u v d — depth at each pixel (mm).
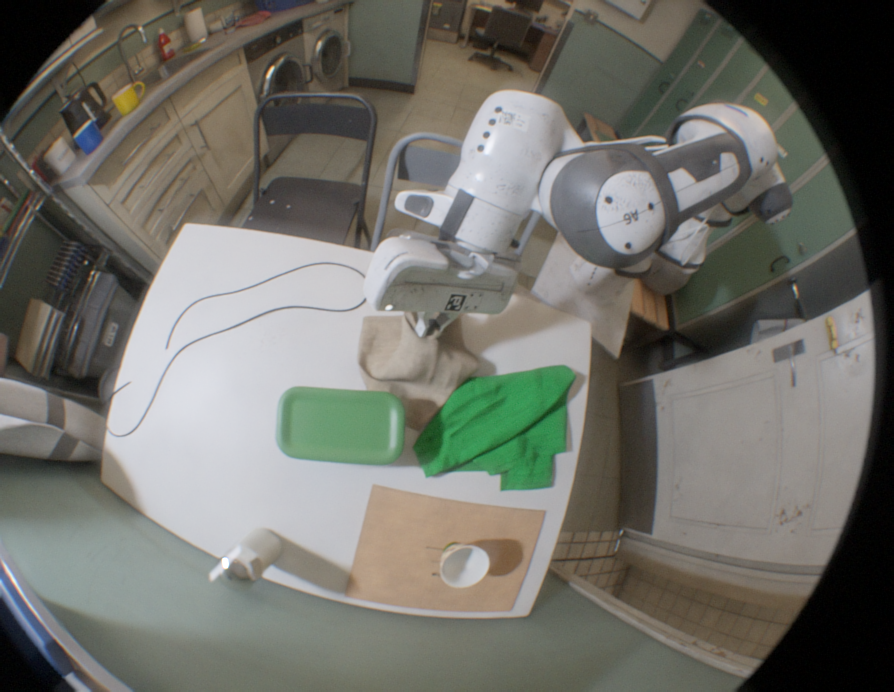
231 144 960
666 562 739
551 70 1181
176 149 670
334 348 461
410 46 1279
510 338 496
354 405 382
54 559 94
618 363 1338
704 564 525
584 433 1228
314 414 374
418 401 451
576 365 499
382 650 260
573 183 164
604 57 869
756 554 285
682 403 863
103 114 329
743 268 543
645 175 135
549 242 1461
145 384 407
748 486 445
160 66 487
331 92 559
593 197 156
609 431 1244
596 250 184
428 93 1762
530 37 1979
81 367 669
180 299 451
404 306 327
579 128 1526
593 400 1271
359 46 1307
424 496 419
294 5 684
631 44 638
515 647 281
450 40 2233
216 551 359
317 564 379
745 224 494
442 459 420
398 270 281
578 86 1216
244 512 385
